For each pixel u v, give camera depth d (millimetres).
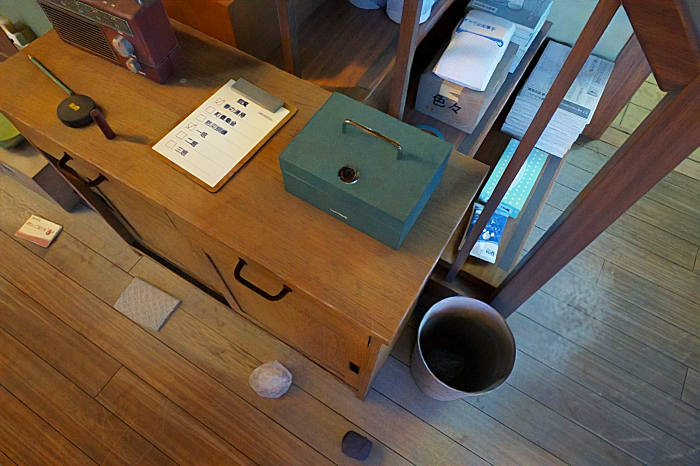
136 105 771
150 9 700
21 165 1312
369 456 1134
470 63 999
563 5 1297
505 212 1247
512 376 1234
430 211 676
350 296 609
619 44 1297
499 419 1180
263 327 1188
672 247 1435
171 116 760
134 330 1282
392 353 1260
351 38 1003
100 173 786
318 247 644
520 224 1237
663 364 1256
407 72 710
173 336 1275
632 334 1296
